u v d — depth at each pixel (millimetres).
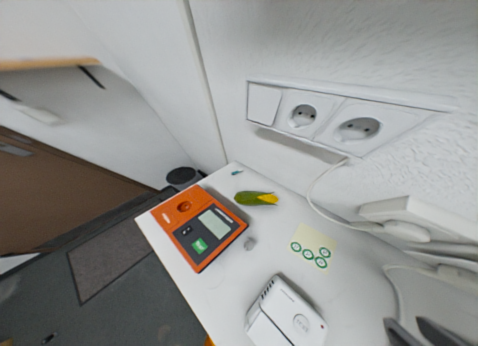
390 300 226
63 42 414
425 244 172
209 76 245
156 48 281
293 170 309
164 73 340
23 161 534
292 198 375
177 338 673
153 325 705
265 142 294
